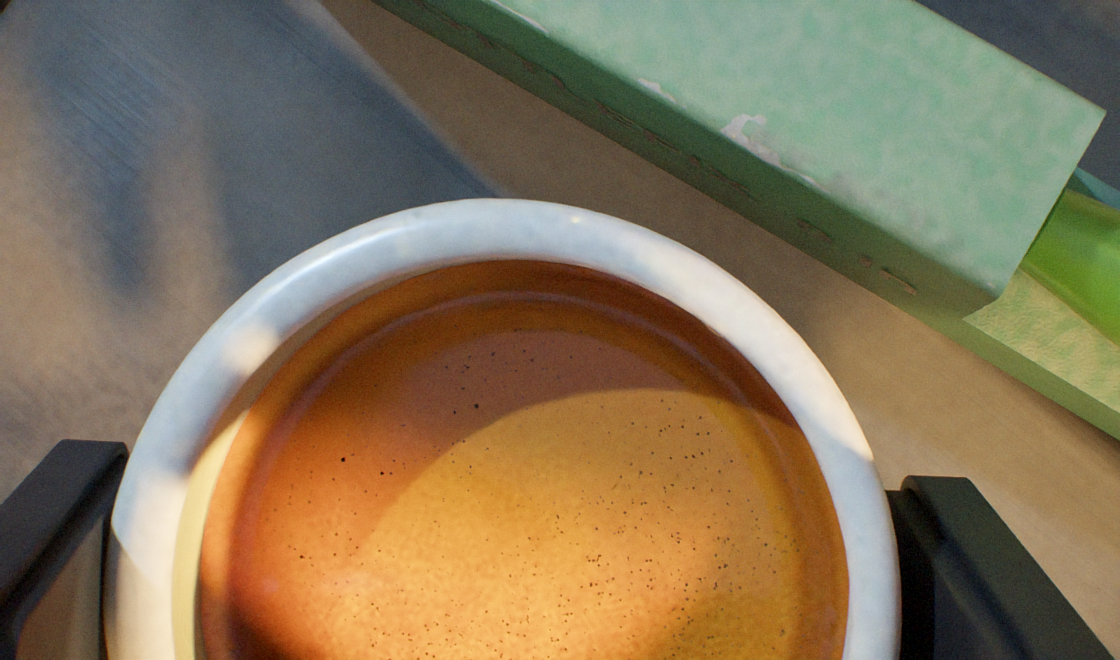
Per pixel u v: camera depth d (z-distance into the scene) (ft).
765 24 0.416
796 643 0.404
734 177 0.472
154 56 0.583
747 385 0.407
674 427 0.411
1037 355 0.474
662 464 0.411
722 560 0.408
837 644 0.399
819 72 0.413
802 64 0.414
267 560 0.422
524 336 0.417
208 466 0.405
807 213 0.456
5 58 0.590
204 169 0.578
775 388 0.364
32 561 0.344
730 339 0.366
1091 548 0.535
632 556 0.411
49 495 0.378
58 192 0.584
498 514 0.416
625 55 0.420
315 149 0.574
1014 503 0.539
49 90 0.587
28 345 0.583
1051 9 0.545
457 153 0.567
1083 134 0.405
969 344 0.521
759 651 0.406
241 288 0.574
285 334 0.378
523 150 0.565
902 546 0.408
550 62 0.463
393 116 0.571
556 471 0.415
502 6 0.426
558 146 0.563
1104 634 0.533
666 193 0.558
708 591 0.408
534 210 0.371
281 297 0.376
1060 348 0.473
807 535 0.404
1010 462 0.540
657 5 0.419
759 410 0.407
